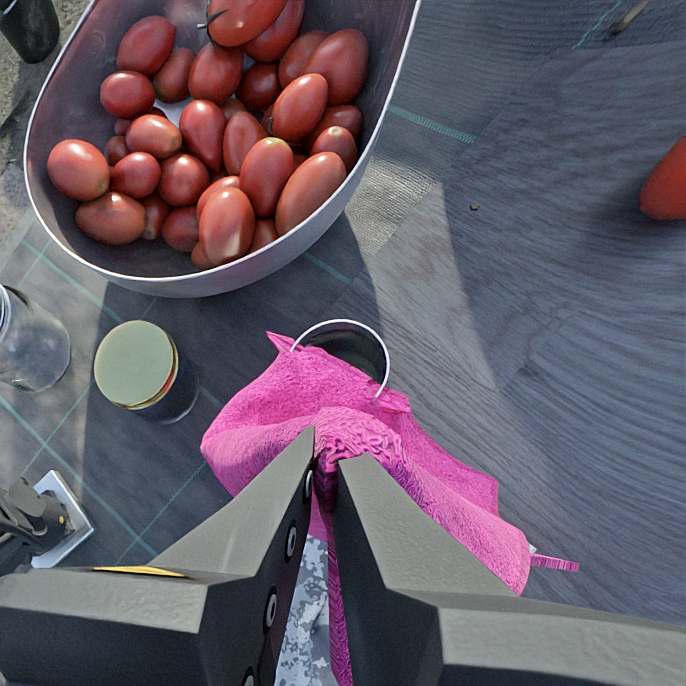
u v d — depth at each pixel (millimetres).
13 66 1590
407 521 79
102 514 539
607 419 372
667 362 365
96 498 543
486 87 416
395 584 67
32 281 585
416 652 54
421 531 76
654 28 392
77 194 451
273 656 96
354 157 381
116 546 532
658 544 361
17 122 1569
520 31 414
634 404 368
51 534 506
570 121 395
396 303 434
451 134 422
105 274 417
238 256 412
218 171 450
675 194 352
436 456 329
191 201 457
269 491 93
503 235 401
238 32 392
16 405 587
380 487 88
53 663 63
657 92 384
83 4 1490
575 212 387
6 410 593
